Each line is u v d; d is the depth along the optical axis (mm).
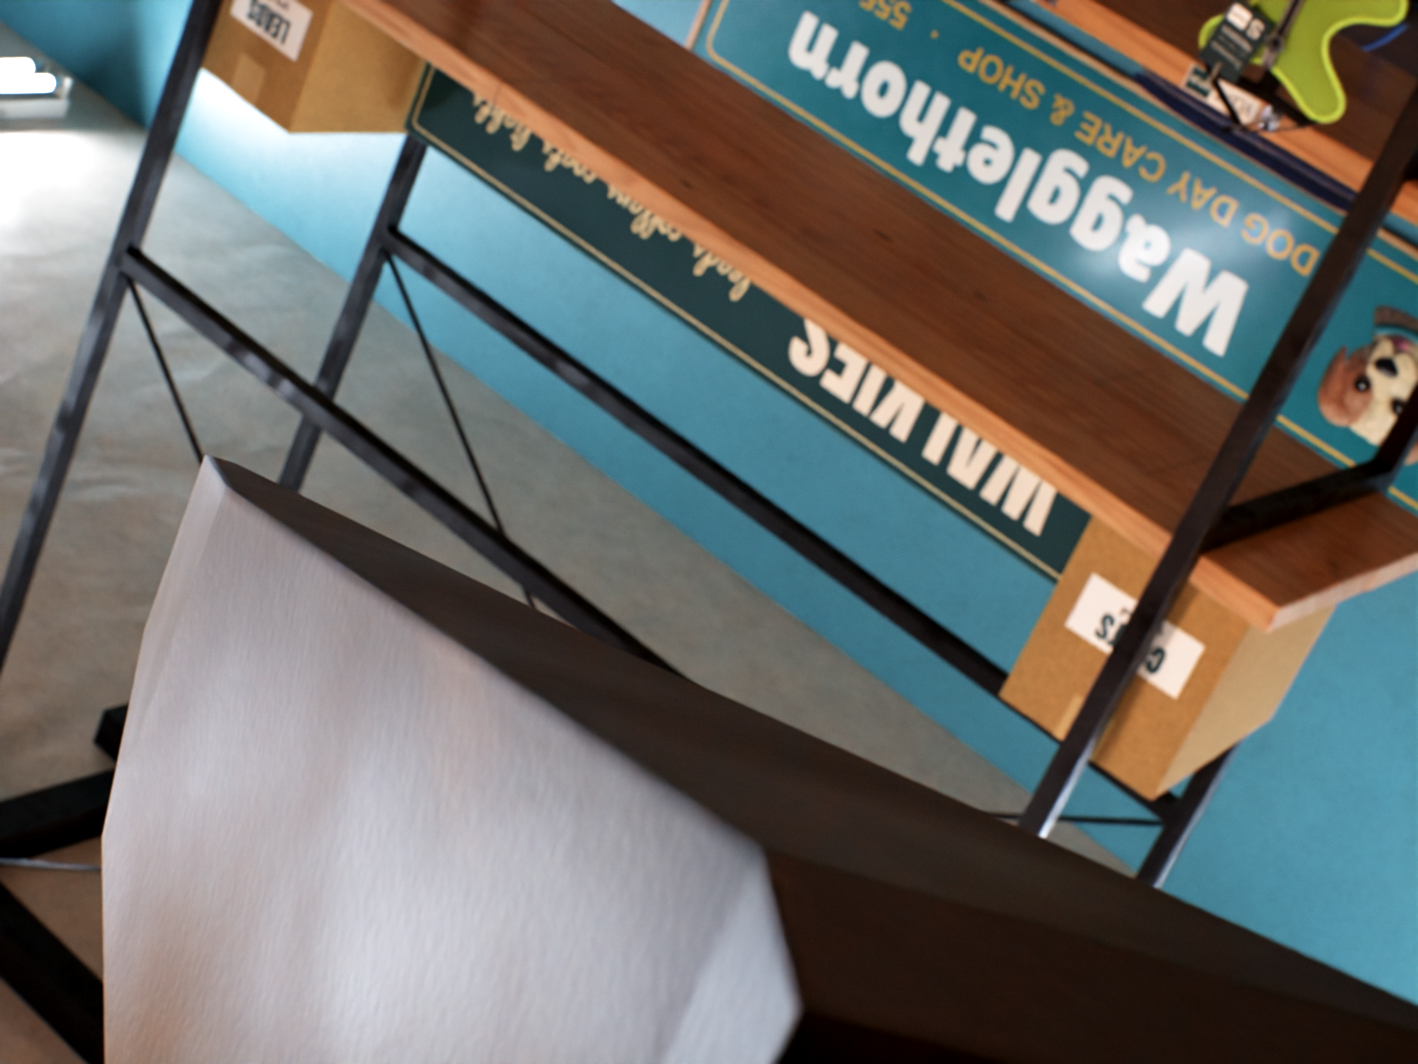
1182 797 2932
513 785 74
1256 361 4534
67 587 4274
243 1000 94
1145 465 2554
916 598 5004
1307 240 4451
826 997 55
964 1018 56
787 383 2891
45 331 4999
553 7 3106
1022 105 4723
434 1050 75
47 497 3277
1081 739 2480
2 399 4716
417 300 5620
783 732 85
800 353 2876
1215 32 2258
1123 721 2543
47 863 3384
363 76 3092
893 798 77
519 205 3072
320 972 86
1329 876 4597
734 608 5103
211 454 4835
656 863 64
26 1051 3329
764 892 58
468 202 5502
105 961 114
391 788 84
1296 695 4586
